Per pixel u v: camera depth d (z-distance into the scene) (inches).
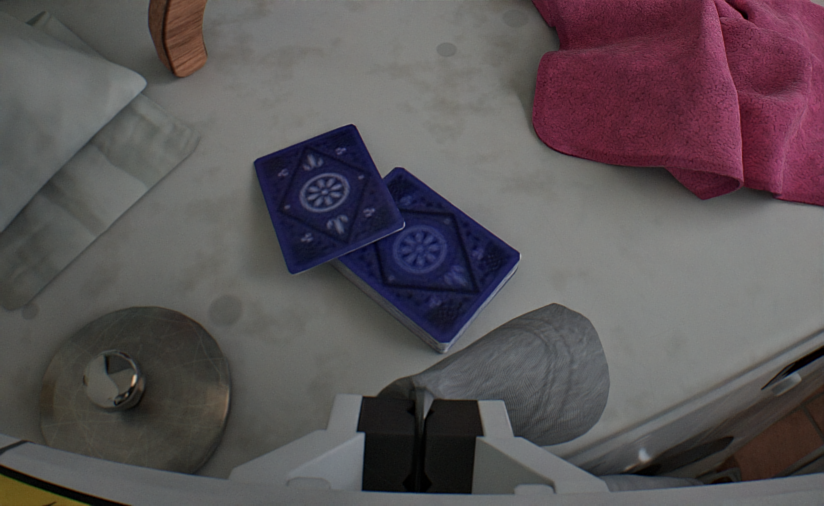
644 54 12.53
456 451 4.06
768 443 38.02
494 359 5.76
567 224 10.96
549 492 3.41
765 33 13.36
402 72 12.89
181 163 10.68
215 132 11.25
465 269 9.77
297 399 8.32
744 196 11.81
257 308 9.15
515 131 12.23
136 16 12.92
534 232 10.77
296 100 12.03
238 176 10.69
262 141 11.27
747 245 11.07
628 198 11.49
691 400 9.53
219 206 10.24
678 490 3.07
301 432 8.01
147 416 7.48
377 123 11.93
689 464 16.02
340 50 13.08
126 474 2.50
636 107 12.01
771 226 11.41
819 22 15.32
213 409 7.80
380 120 11.98
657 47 12.70
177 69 11.68
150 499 2.35
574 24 13.64
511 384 5.81
